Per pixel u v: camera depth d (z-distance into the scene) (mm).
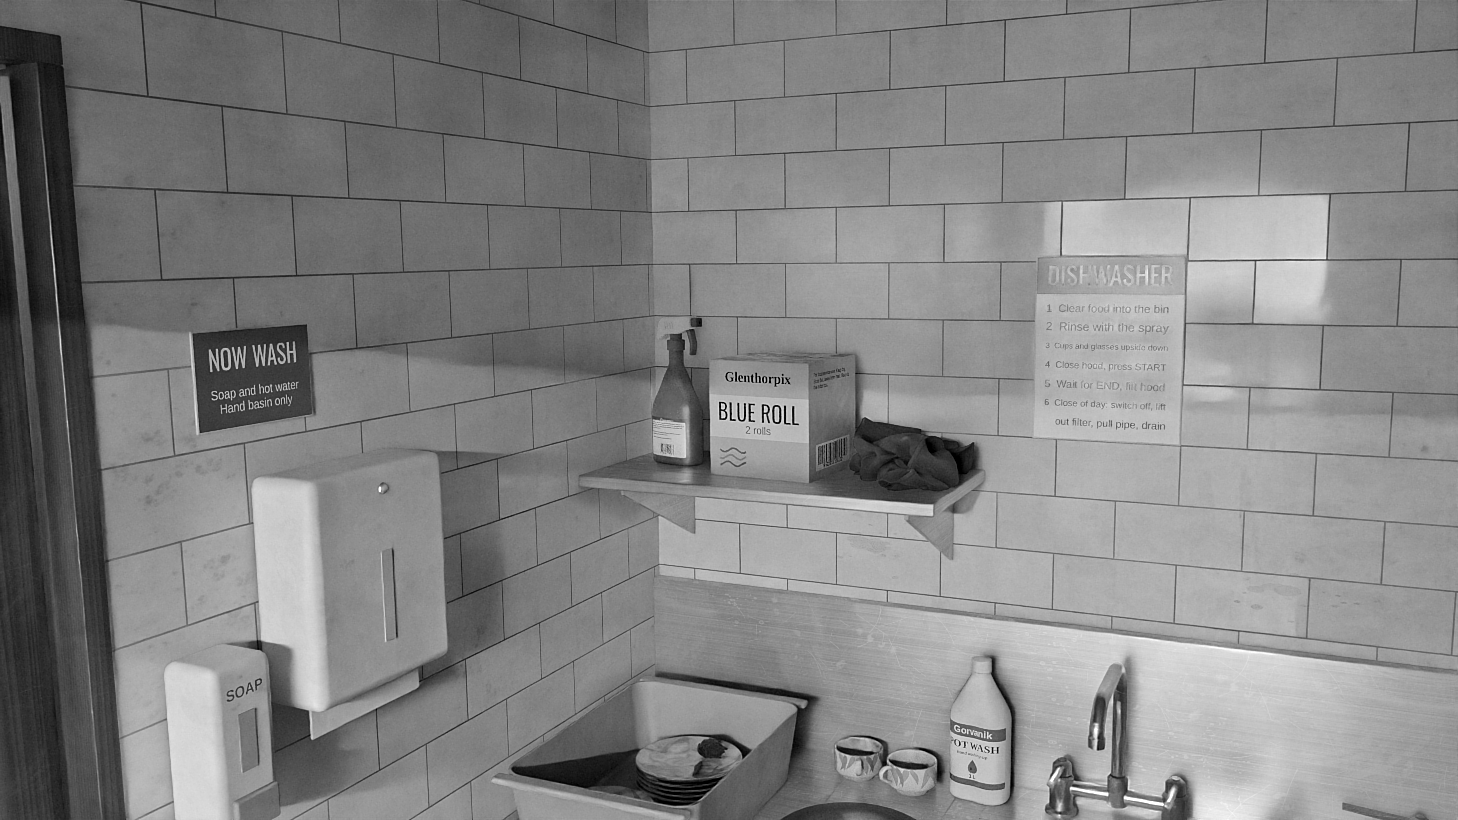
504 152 1906
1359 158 1810
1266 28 1841
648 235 2329
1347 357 1850
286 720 1548
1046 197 2014
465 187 1823
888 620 2199
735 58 2223
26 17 1196
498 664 1955
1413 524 1840
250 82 1449
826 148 2169
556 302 2056
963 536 2149
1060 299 2020
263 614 1481
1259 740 1947
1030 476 2084
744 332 2285
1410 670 1840
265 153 1474
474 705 1903
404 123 1695
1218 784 1983
